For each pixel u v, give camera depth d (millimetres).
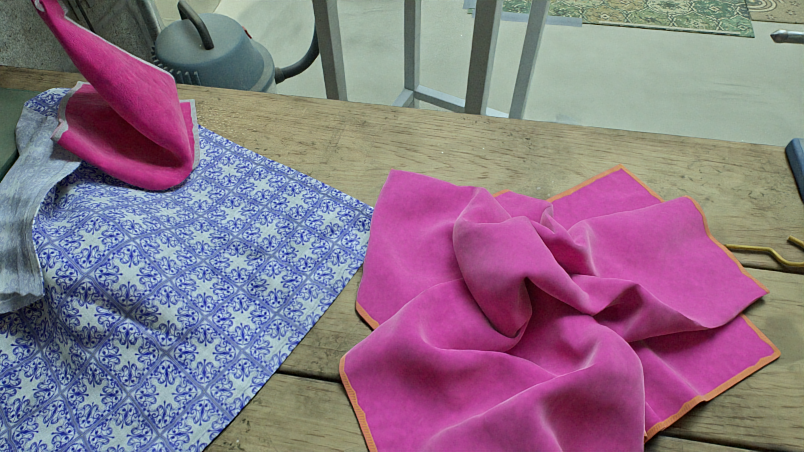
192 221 388
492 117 462
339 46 1042
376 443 305
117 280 321
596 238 370
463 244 342
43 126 376
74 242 327
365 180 423
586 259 339
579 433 295
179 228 375
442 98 1482
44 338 335
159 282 334
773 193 409
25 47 1081
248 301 359
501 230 326
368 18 2060
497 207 375
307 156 438
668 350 335
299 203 407
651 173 423
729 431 308
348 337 345
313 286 366
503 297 311
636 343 328
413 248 380
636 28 2000
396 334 318
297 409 319
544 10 1147
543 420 283
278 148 444
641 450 288
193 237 376
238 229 394
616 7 2068
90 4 1237
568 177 422
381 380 320
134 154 417
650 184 416
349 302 360
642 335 318
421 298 336
